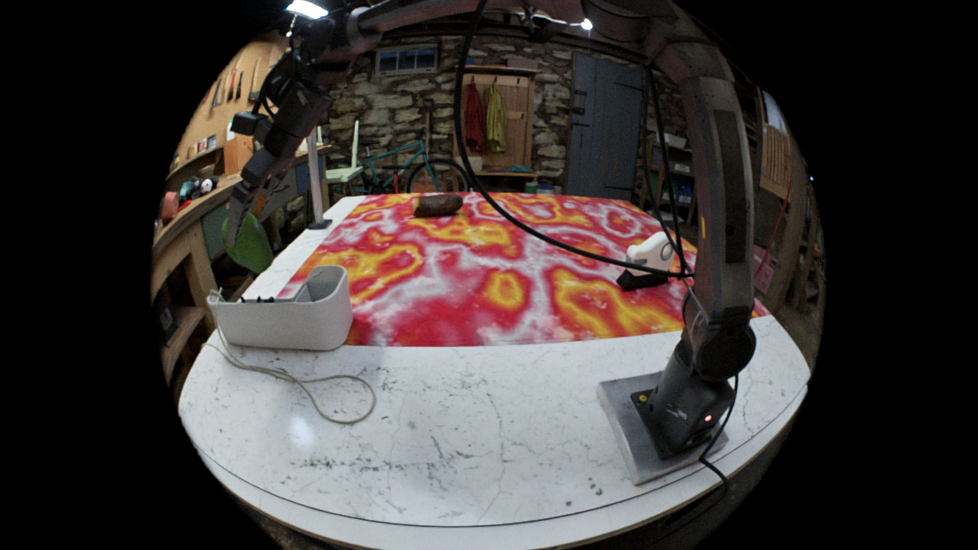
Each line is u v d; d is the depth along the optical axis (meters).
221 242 0.771
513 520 0.208
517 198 1.089
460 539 0.191
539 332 0.444
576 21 0.181
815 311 1.722
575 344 0.423
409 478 0.241
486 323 0.459
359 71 2.726
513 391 0.347
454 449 0.275
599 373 0.372
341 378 0.344
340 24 0.179
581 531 0.195
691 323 0.234
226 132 1.137
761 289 2.049
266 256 0.329
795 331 1.505
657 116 0.210
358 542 0.171
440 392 0.341
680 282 0.593
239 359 0.336
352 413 0.300
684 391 0.235
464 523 0.204
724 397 0.200
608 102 3.136
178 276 0.907
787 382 0.296
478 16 0.161
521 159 3.417
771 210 2.142
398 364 0.376
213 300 0.342
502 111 3.013
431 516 0.208
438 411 0.317
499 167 3.395
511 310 0.490
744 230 0.163
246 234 0.301
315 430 0.270
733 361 0.191
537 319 0.471
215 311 0.320
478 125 3.024
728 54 1.250
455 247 0.692
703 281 0.212
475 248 0.691
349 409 0.304
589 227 0.857
